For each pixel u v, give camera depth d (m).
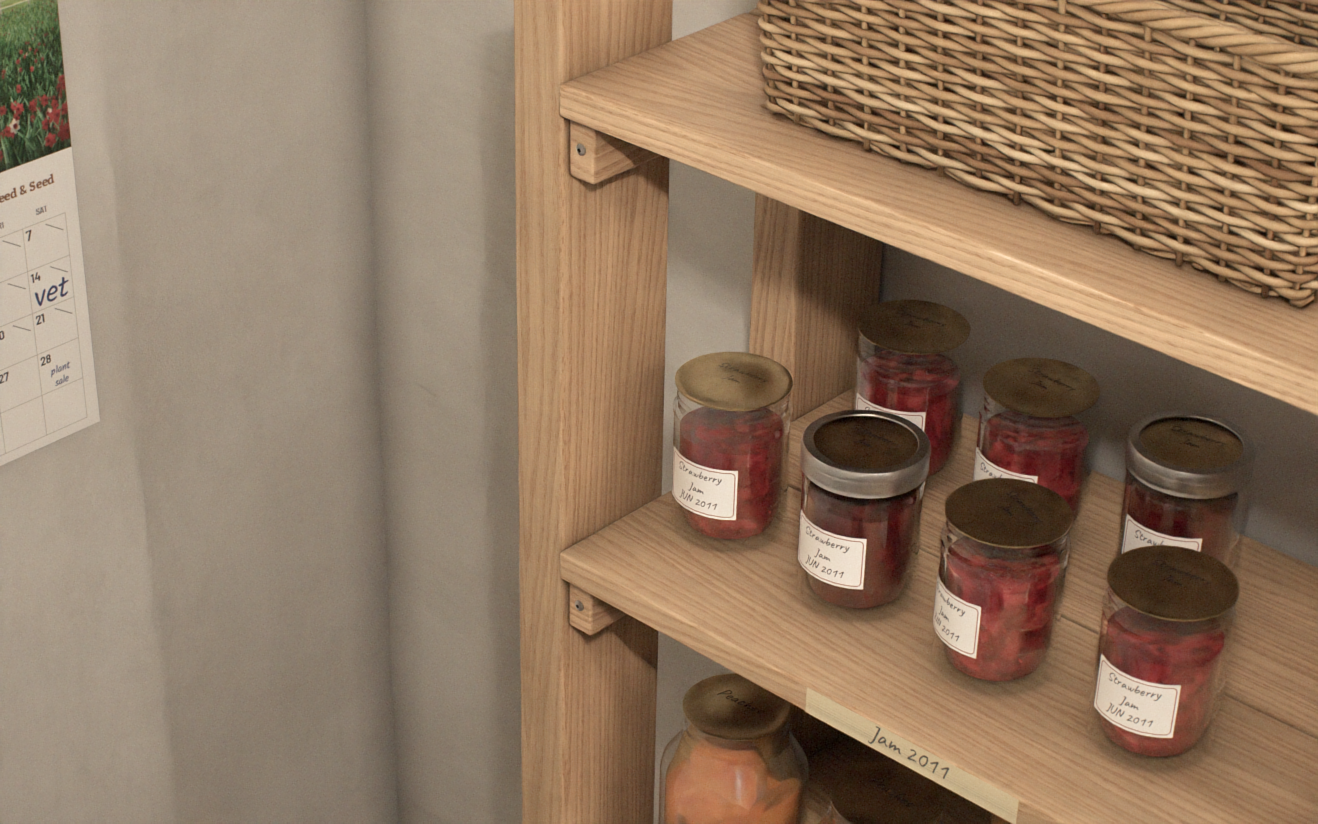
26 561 1.868
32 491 1.848
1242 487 1.376
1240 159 1.087
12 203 1.735
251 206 1.907
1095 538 1.489
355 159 1.971
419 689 2.210
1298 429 1.442
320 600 2.128
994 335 1.585
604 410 1.464
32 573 1.876
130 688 1.997
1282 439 1.453
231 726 2.102
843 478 1.367
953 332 1.508
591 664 1.547
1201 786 1.283
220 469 1.984
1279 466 1.462
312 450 2.054
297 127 1.913
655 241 1.442
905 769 1.499
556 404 1.436
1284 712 1.337
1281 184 1.077
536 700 1.557
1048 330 1.552
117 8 1.745
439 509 2.088
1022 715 1.338
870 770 1.498
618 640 1.559
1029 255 1.154
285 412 2.015
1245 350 1.076
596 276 1.414
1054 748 1.312
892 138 1.231
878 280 1.629
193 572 2.003
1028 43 1.144
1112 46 1.105
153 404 1.906
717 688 1.571
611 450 1.483
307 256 1.970
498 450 2.000
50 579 1.892
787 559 1.471
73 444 1.861
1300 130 1.055
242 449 1.994
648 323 1.465
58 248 1.779
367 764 2.254
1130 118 1.116
